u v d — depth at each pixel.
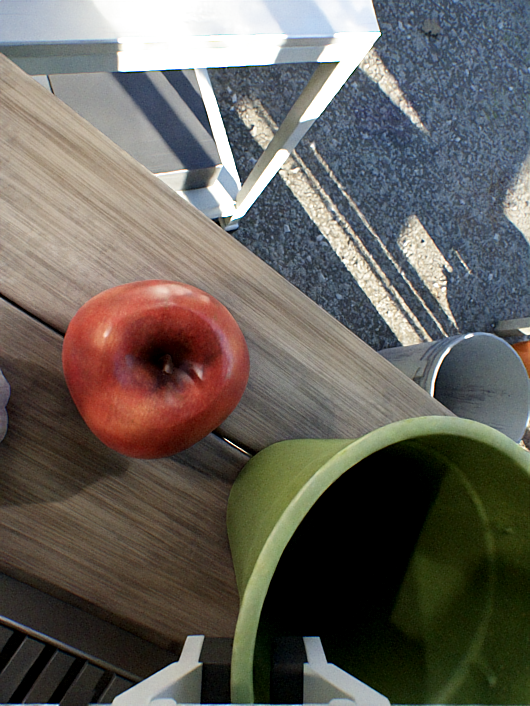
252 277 0.219
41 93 0.189
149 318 0.143
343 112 1.300
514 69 1.571
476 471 0.146
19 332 0.181
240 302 0.216
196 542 0.201
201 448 0.205
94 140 0.196
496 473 0.139
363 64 1.337
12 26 0.332
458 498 0.161
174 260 0.205
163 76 0.790
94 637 0.168
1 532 0.174
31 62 0.357
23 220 0.184
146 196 0.202
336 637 0.175
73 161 0.192
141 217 0.201
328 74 0.514
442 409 0.256
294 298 0.226
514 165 1.542
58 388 0.185
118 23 0.360
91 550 0.186
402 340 1.327
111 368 0.138
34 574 0.178
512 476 0.135
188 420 0.146
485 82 1.516
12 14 0.332
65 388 0.186
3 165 0.182
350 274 1.275
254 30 0.404
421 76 1.415
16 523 0.176
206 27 0.387
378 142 1.339
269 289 0.221
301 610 0.189
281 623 0.175
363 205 1.306
